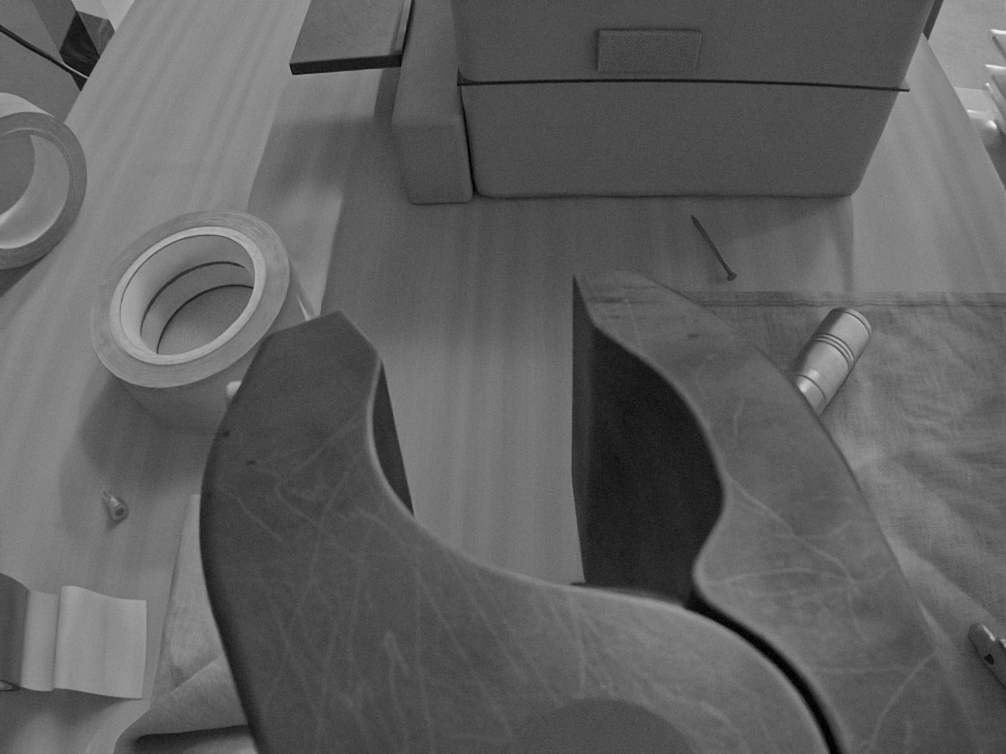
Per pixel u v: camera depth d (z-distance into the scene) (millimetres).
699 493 96
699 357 107
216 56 550
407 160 414
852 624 69
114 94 537
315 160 477
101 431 380
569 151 407
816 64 347
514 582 76
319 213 452
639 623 71
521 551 338
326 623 73
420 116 391
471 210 446
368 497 86
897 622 68
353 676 68
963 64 1694
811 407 96
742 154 404
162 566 340
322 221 448
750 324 393
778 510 81
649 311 122
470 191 440
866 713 61
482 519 347
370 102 504
